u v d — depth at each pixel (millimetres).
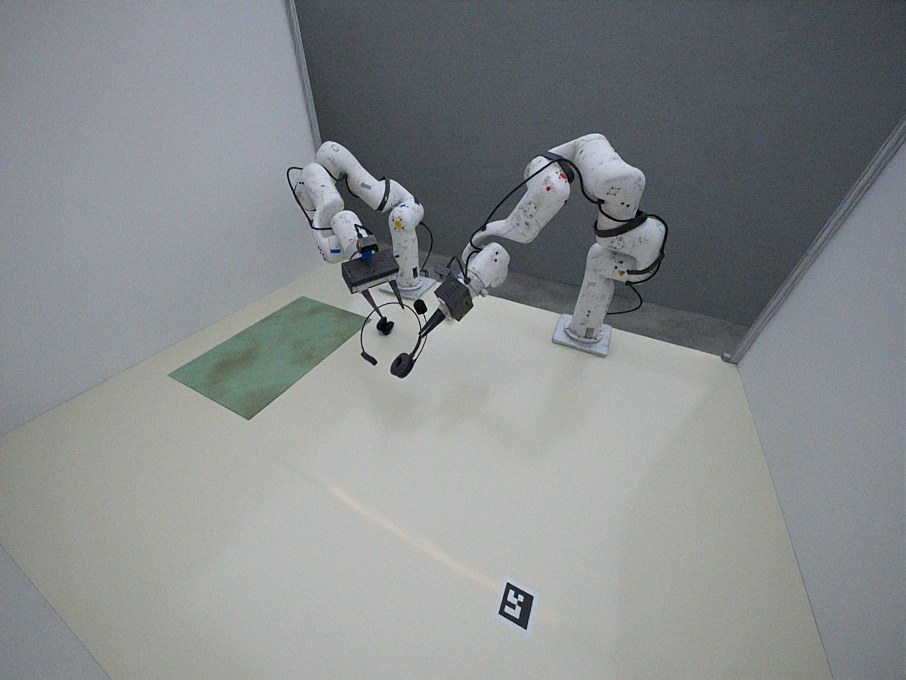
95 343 858
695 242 2464
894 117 1757
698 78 1997
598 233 840
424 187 3188
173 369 940
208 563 565
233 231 1095
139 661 468
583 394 902
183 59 853
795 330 793
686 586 556
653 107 2158
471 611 523
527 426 812
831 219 760
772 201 2152
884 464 494
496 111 2568
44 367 785
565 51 2197
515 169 2738
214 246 1054
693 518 645
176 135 885
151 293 938
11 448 729
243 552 580
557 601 535
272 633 496
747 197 2196
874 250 636
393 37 2599
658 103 2137
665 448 771
